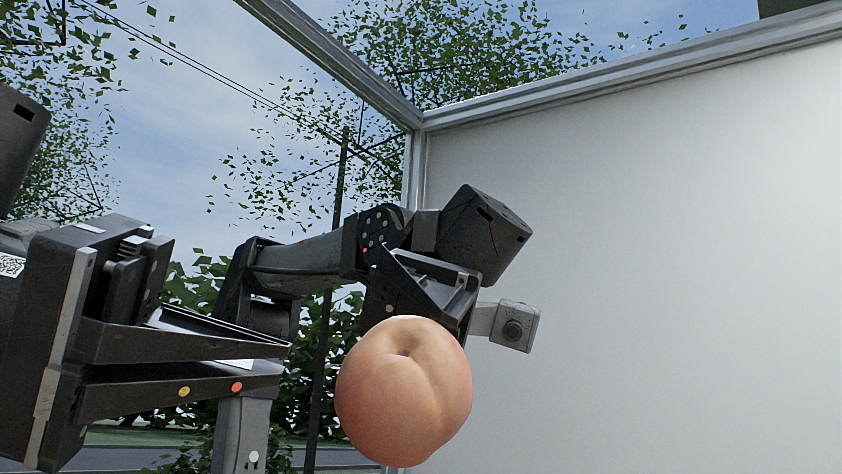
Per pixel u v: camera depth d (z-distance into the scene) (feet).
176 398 0.914
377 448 1.015
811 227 2.683
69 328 0.801
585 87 3.388
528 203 3.514
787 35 2.862
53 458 0.816
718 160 2.991
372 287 1.409
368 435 1.008
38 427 0.825
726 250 2.848
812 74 2.869
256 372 1.011
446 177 3.907
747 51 3.022
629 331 2.984
